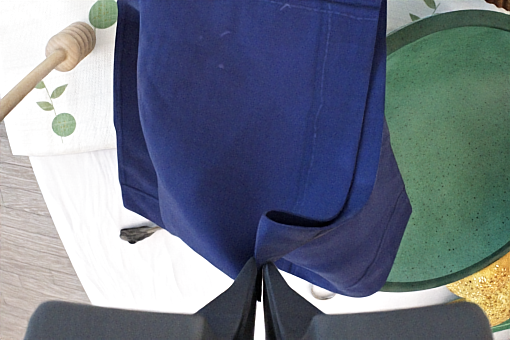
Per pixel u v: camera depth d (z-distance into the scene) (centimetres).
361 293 22.7
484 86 18.7
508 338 40.8
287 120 15.4
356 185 14.3
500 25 13.1
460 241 23.1
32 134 22.3
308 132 15.3
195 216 15.3
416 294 32.5
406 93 19.5
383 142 19.0
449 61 17.5
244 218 15.6
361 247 20.8
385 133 18.7
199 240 15.7
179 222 16.9
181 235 17.6
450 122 21.1
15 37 18.6
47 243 132.6
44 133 22.3
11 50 19.0
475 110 20.2
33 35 18.6
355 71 14.1
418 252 23.6
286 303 9.3
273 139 15.6
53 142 22.8
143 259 29.2
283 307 9.0
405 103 20.1
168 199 16.9
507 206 21.5
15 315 167.7
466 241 22.9
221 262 15.1
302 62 14.6
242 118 15.5
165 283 30.9
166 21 14.6
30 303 158.8
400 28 14.0
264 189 15.8
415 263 23.4
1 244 134.6
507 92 18.2
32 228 128.2
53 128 22.2
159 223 26.0
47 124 22.0
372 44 13.4
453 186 23.1
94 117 21.8
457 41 15.6
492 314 27.4
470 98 19.7
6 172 113.2
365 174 14.2
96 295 32.5
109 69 20.2
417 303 33.4
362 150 14.5
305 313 8.6
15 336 183.0
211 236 15.1
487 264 22.1
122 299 32.6
